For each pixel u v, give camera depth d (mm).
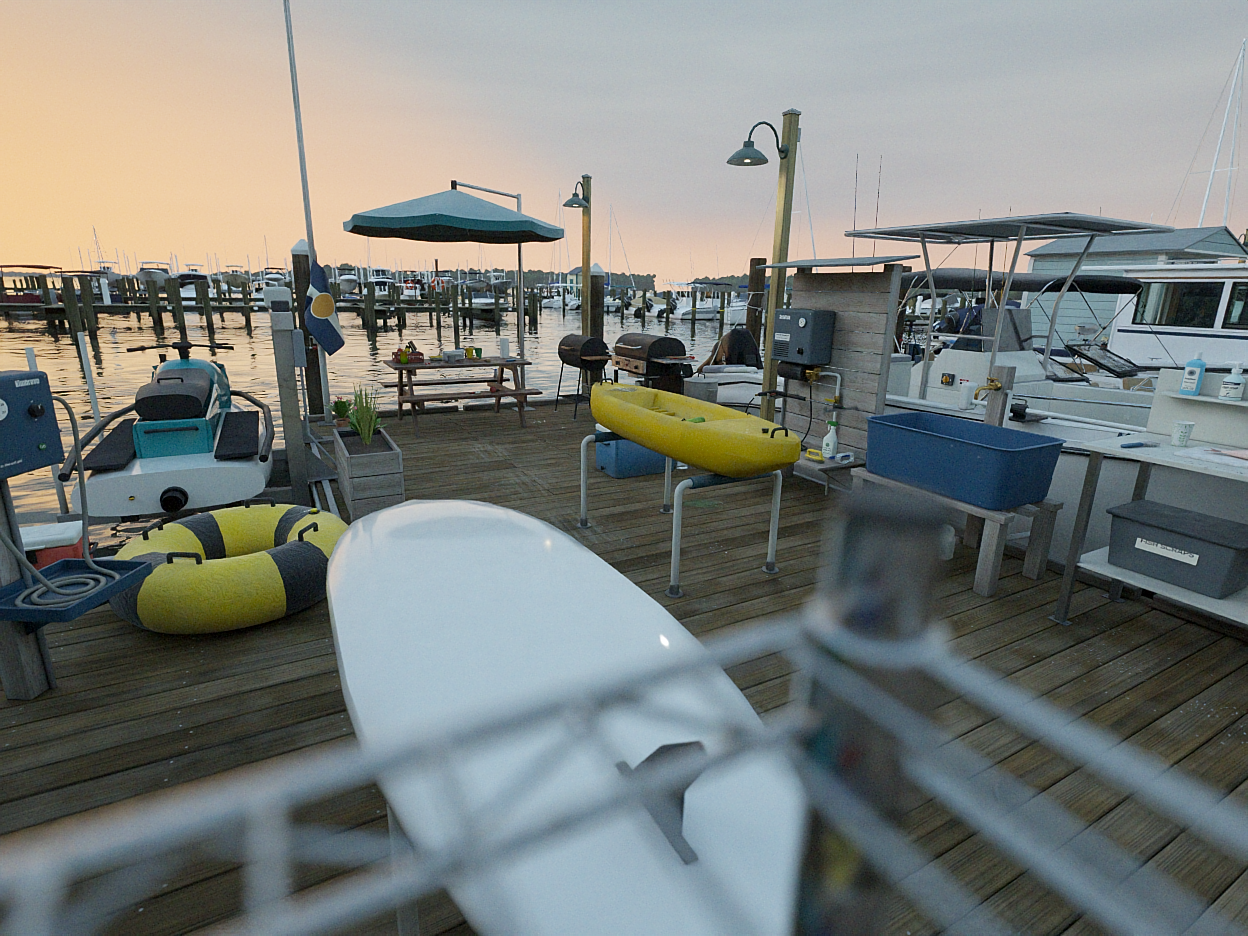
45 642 2414
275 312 4617
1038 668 2735
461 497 4783
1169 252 11089
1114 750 107
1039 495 3462
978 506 3382
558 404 8678
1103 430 3843
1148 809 1990
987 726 2359
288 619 3001
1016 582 3555
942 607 3252
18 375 2166
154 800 1944
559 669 1367
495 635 1493
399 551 1966
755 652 138
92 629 2881
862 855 150
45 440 2267
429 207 5931
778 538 4121
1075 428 3957
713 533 4180
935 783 136
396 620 1558
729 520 4423
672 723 134
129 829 88
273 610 2867
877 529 131
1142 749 2255
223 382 5670
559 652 1430
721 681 1365
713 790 1054
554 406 8528
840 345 4749
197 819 91
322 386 7049
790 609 3197
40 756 2112
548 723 117
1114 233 5248
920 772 139
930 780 137
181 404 4376
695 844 954
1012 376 3752
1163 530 2808
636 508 4626
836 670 140
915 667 135
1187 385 2982
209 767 2080
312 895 1652
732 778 1082
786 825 1002
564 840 953
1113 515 2973
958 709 2453
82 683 2496
